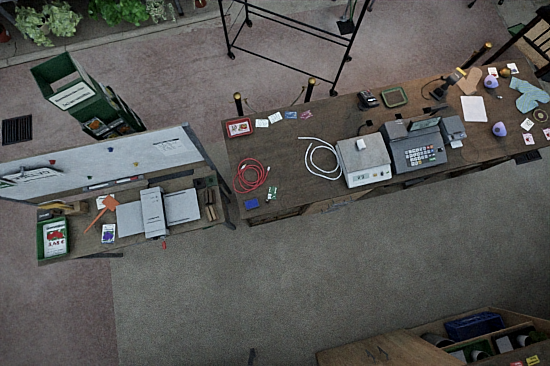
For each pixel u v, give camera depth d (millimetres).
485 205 2710
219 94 2965
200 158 1653
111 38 3076
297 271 2513
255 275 2496
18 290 2422
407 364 1753
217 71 3039
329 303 2449
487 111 1966
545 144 1909
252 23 3216
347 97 1971
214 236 2578
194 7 2974
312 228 2616
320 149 1864
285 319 2408
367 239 2601
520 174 2802
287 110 1934
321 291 2473
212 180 1777
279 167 1824
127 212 1711
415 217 2665
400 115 1954
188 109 2912
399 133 1784
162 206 1688
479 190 2749
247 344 2351
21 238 2536
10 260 2485
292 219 2635
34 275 2457
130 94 2943
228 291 2457
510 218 2682
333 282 2495
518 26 3284
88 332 2349
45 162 1255
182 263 2510
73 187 1608
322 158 1847
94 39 3072
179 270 2494
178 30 3168
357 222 2640
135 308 2405
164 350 2326
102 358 2301
